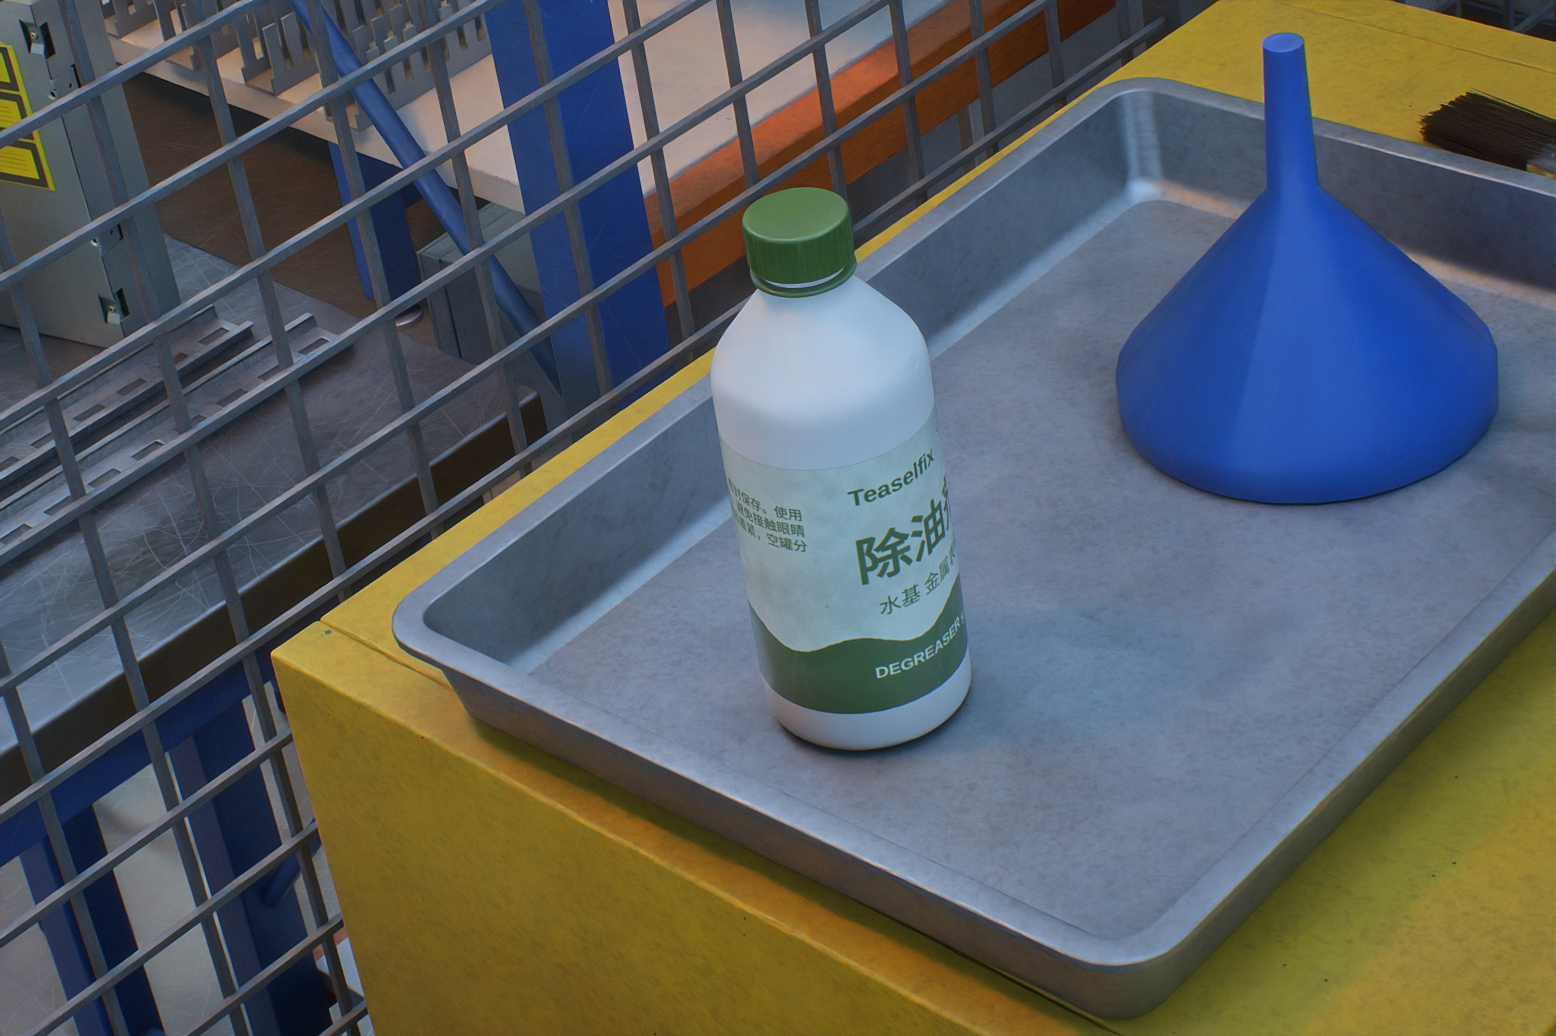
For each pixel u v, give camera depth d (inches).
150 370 62.74
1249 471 47.04
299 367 50.68
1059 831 42.19
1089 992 38.99
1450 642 41.54
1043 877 41.53
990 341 51.83
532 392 60.14
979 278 52.57
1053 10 61.62
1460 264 51.29
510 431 54.82
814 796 43.48
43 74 60.35
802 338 41.18
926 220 51.97
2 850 56.03
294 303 64.06
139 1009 84.89
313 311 63.70
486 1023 49.02
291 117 49.16
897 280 51.28
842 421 41.15
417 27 67.76
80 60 46.38
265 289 49.98
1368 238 47.53
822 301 41.19
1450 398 47.15
